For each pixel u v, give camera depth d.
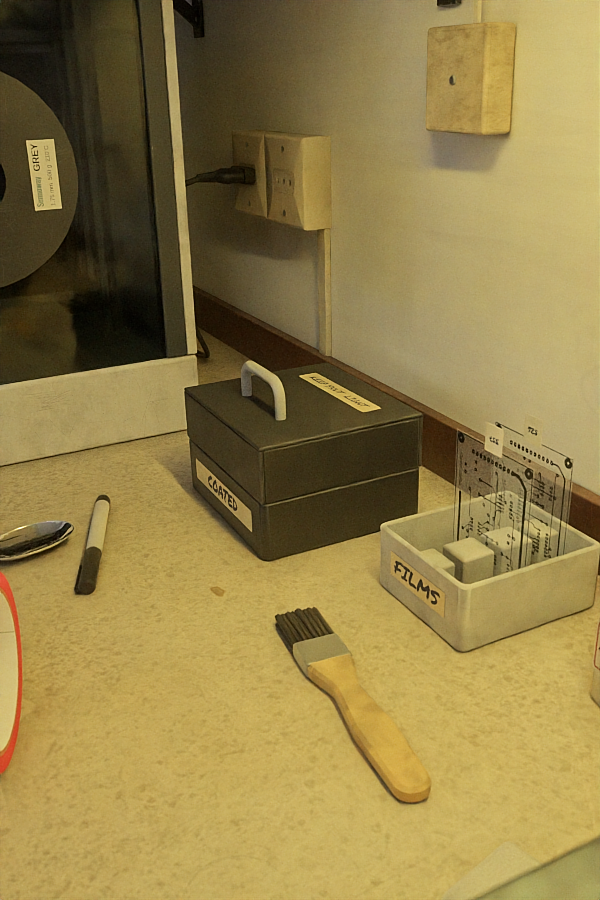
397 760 0.431
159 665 0.522
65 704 0.491
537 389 0.641
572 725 0.465
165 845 0.398
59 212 0.678
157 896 0.373
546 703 0.482
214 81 1.045
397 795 0.418
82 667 0.522
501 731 0.462
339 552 0.640
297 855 0.391
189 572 0.619
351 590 0.592
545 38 0.566
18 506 0.722
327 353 0.911
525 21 0.578
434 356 0.750
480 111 0.597
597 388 0.587
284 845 0.397
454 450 0.726
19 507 0.720
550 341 0.619
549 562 0.532
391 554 0.573
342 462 0.629
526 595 0.532
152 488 0.747
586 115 0.548
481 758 0.444
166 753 0.453
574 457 0.620
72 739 0.464
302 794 0.425
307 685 0.501
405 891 0.372
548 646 0.529
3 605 0.465
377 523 0.662
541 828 0.402
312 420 0.639
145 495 0.735
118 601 0.587
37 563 0.636
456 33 0.602
